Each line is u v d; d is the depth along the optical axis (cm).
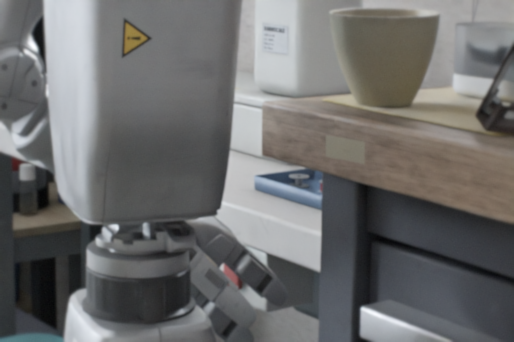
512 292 92.6
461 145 88.6
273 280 129.4
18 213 251.4
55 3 94.0
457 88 112.7
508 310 93.1
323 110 103.6
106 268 95.1
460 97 112.5
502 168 85.3
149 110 87.3
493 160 86.0
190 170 91.1
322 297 109.9
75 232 246.4
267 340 232.6
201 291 121.0
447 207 97.5
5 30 106.4
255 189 147.4
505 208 85.3
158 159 89.4
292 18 163.0
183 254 96.9
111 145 87.4
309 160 103.6
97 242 97.2
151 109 87.3
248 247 138.7
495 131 92.1
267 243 135.0
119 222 90.9
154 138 88.2
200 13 87.3
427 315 100.2
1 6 106.0
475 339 94.2
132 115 86.9
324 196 108.6
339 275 107.7
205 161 91.1
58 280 306.1
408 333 97.9
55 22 94.6
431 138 91.2
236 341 129.9
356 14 109.8
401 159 94.1
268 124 108.0
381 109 103.9
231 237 124.4
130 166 89.0
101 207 90.0
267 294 129.5
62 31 92.3
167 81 87.4
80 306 98.7
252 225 137.1
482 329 95.6
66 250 245.7
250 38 229.7
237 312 121.6
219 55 88.6
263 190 145.9
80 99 88.6
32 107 108.5
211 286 121.0
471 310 96.5
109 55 85.6
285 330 227.6
